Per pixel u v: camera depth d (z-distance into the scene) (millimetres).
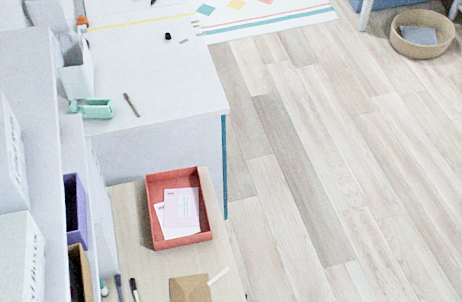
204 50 2121
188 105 1916
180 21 2247
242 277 2430
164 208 1610
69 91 1898
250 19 3720
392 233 2581
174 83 1994
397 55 3453
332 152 2918
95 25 2228
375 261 2483
